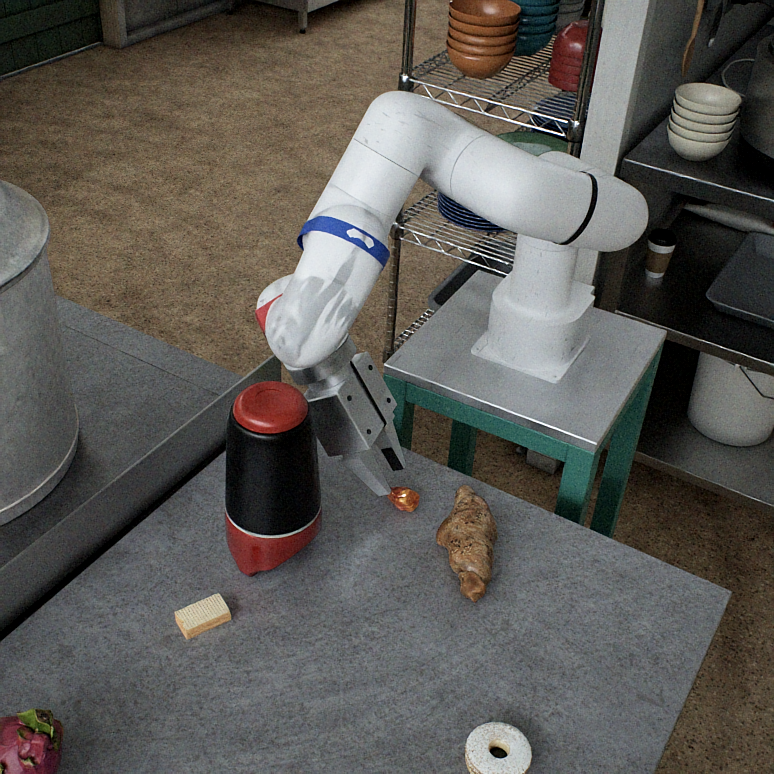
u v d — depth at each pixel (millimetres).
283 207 3650
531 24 2288
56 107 4273
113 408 1274
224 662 972
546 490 2505
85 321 1425
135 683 947
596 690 969
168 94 4458
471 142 1022
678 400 2572
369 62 4931
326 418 1068
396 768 891
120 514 1096
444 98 4600
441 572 1080
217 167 3888
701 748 1938
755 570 2324
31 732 795
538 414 1250
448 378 1300
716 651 2129
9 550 1072
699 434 2464
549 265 1246
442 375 1305
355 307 984
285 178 3843
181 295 3137
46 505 1129
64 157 3885
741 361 2131
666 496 2512
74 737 898
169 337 2950
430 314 2836
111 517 1084
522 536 1131
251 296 3155
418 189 3829
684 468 2358
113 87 4489
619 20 1884
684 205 2620
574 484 1261
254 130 4192
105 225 3470
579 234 1068
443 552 1104
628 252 2141
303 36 5191
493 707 947
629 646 1014
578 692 966
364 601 1042
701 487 2351
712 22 2069
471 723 932
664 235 2306
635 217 1121
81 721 911
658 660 1002
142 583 1045
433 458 2580
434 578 1073
